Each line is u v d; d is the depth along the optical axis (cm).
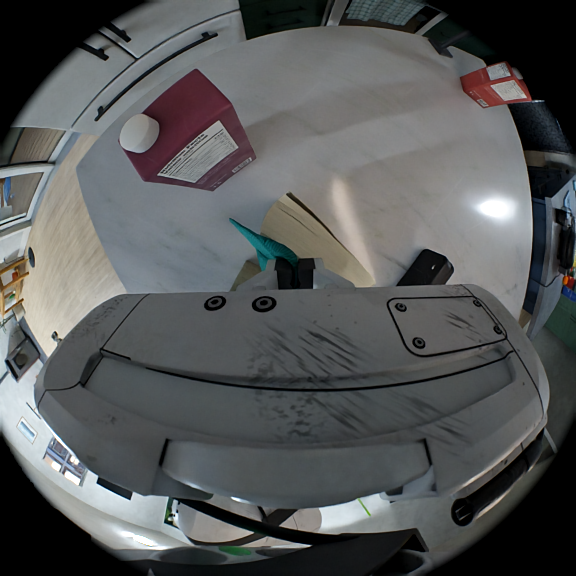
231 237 32.1
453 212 30.5
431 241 33.2
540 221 29.3
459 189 28.3
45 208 82.8
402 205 30.4
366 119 24.0
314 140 25.9
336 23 31.2
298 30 14.3
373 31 12.5
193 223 30.7
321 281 9.9
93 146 20.8
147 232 30.5
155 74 34.3
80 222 98.0
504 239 32.6
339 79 20.5
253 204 30.1
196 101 9.2
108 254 31.4
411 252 34.2
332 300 6.4
